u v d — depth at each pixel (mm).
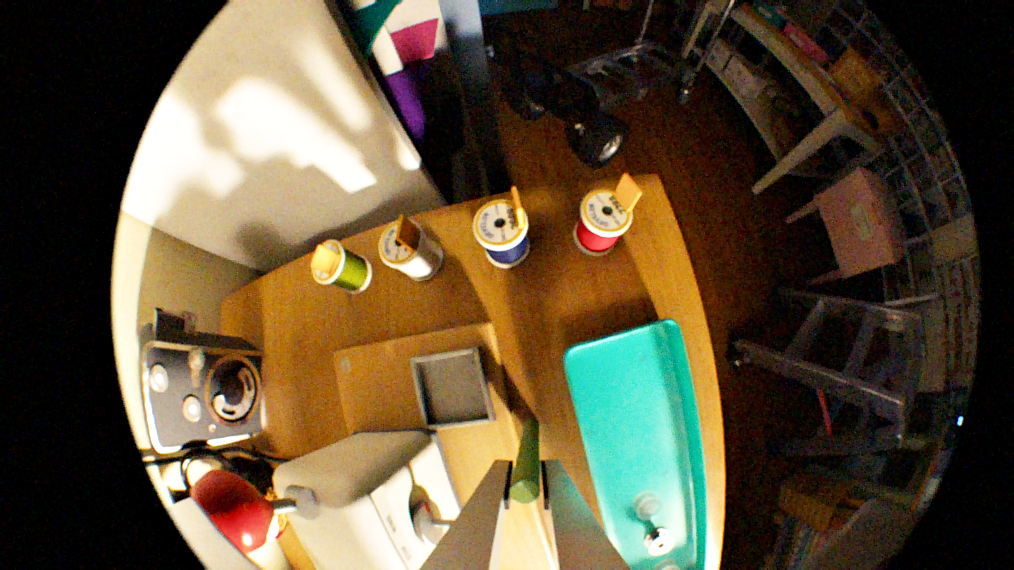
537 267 183
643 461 157
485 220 146
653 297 181
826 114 478
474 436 150
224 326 163
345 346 169
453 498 130
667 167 1117
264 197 147
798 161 753
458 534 52
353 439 119
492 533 55
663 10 1459
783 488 808
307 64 70
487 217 146
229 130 65
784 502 767
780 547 644
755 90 915
